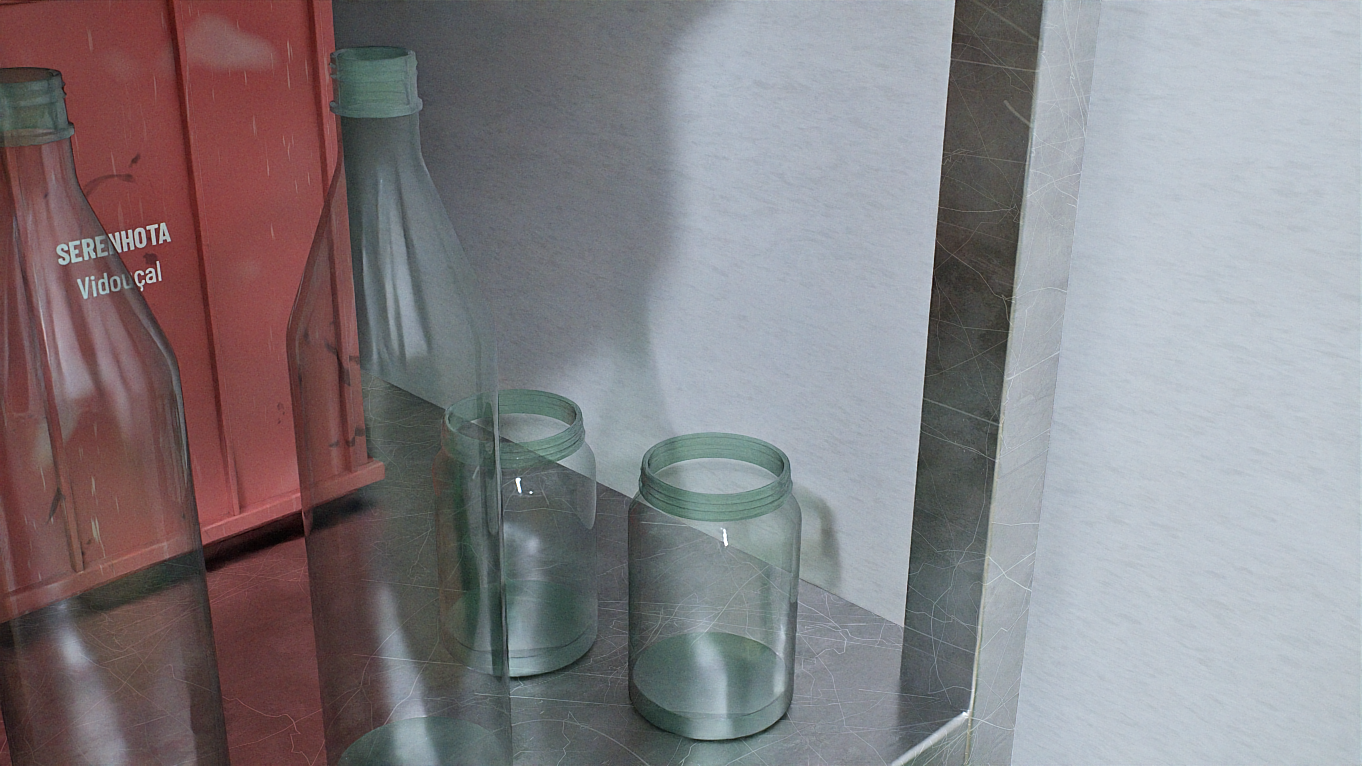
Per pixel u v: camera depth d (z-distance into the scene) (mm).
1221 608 688
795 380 842
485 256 1020
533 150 952
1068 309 702
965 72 560
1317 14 585
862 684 667
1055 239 581
